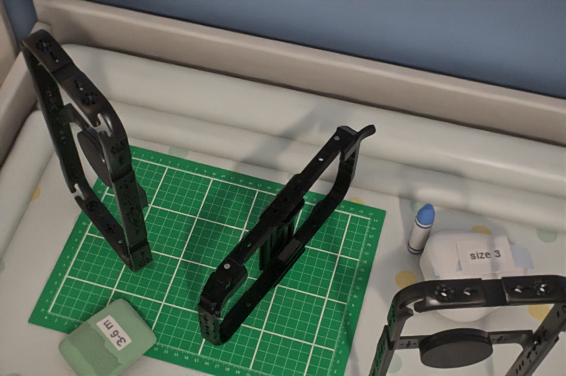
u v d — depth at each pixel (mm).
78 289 839
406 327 831
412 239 854
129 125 932
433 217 819
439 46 908
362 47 937
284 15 925
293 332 822
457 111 934
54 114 783
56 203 893
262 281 840
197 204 895
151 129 930
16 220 872
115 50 990
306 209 896
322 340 819
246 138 923
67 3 951
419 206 905
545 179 886
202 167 920
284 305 837
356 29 917
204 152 930
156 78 929
